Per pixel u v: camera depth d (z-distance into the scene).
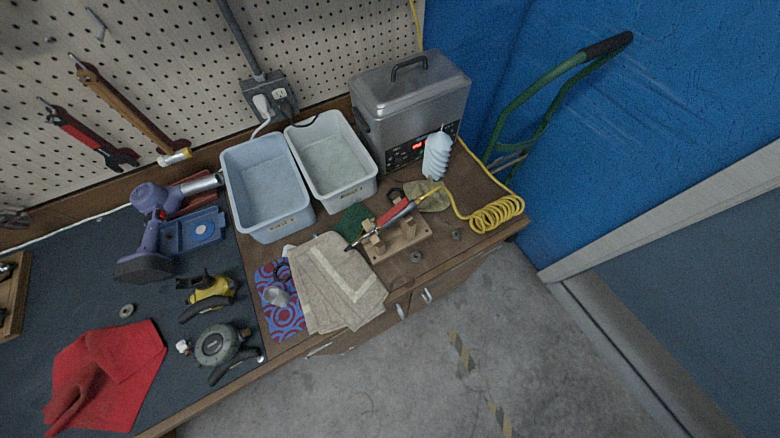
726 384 0.923
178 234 0.658
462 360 1.307
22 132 0.504
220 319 0.576
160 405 0.504
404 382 1.268
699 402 1.042
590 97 0.847
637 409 1.201
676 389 1.110
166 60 0.524
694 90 0.630
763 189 0.598
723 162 0.638
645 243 0.928
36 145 0.529
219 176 0.690
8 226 0.578
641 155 0.788
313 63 0.669
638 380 1.249
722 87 0.588
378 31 0.685
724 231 0.750
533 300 1.436
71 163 0.583
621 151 0.833
